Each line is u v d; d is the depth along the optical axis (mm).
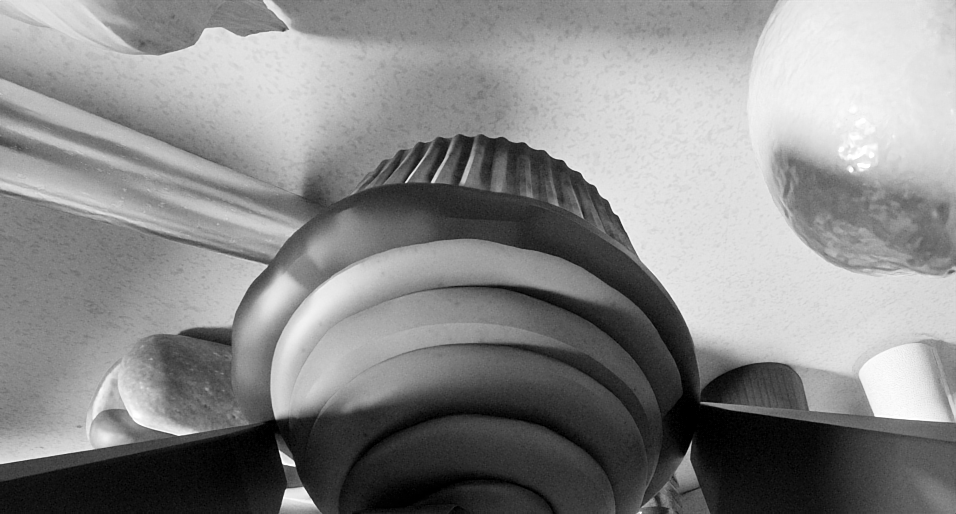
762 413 82
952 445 53
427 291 76
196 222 156
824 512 71
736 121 195
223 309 232
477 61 166
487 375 73
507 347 76
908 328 324
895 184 129
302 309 80
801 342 319
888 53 123
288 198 178
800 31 135
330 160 185
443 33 158
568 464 78
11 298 211
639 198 217
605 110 185
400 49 160
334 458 78
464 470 75
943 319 321
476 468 75
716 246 245
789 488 77
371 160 187
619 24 163
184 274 214
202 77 158
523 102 178
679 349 90
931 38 121
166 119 166
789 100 137
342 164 187
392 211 74
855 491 66
